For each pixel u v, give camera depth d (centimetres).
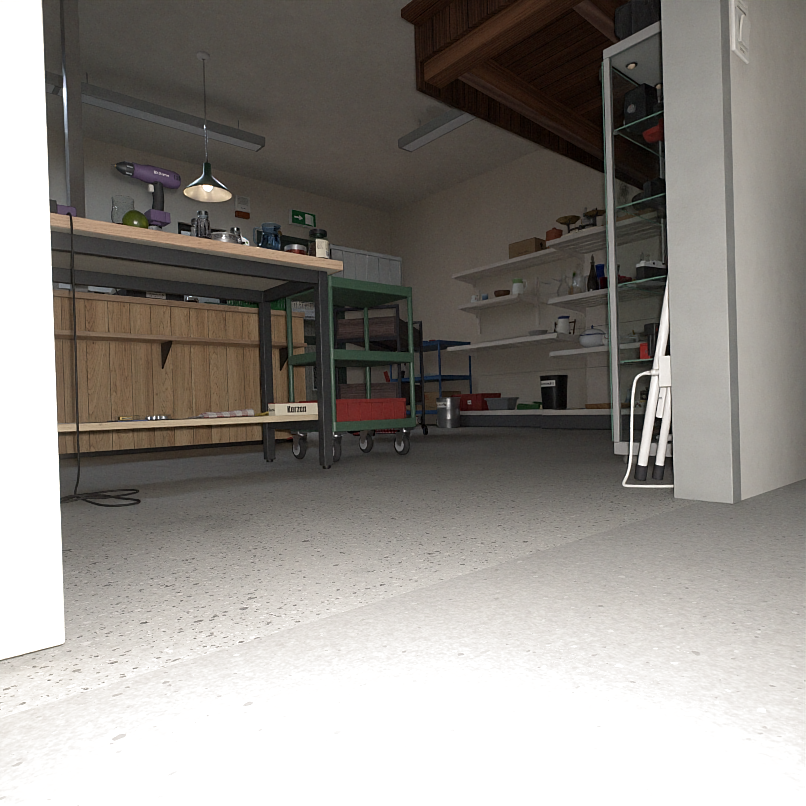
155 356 351.1
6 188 54.8
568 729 42.0
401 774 37.5
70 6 323.5
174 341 345.1
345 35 387.4
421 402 448.1
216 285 245.9
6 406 54.6
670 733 41.1
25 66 55.9
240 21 370.3
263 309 259.4
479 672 51.3
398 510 131.7
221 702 47.5
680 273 133.9
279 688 49.5
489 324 620.0
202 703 47.4
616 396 210.6
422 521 118.5
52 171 501.0
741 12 132.6
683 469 134.7
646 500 134.7
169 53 401.0
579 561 85.6
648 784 35.8
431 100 473.7
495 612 65.9
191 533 113.7
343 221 699.1
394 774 37.5
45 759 40.3
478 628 61.4
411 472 205.0
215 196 418.0
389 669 52.5
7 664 56.0
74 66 324.4
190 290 238.7
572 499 139.1
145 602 73.1
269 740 41.8
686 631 58.9
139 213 181.4
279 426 251.9
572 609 66.1
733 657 52.7
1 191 54.5
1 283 54.4
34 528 55.9
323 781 37.0
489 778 36.8
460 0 281.3
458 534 105.7
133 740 42.3
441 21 291.2
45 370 56.7
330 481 187.0
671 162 134.7
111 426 179.4
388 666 53.1
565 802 34.4
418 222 706.6
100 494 164.0
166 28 374.8
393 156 578.0
